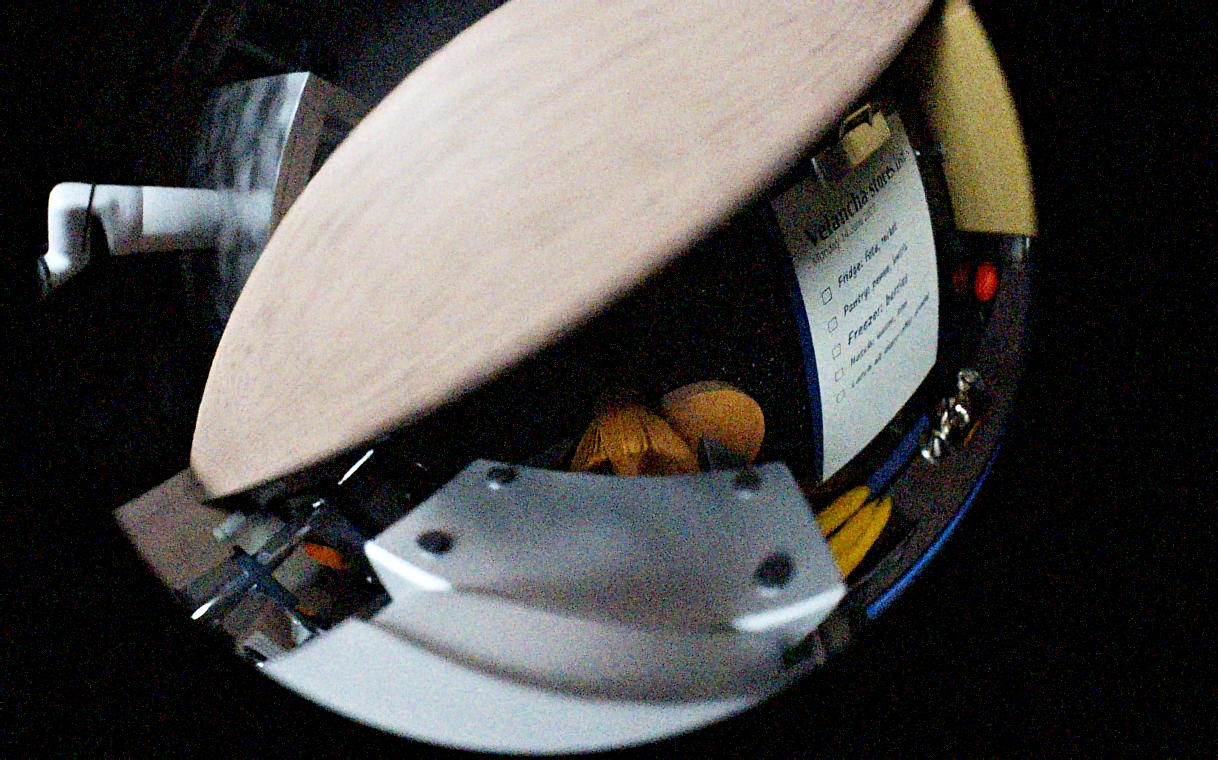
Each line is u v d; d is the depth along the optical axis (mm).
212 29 449
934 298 115
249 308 59
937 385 112
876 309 135
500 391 186
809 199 142
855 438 139
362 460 214
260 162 259
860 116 127
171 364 1120
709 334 164
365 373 53
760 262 156
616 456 99
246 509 318
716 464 69
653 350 169
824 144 137
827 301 144
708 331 164
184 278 328
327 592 345
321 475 232
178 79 566
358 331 52
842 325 142
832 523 119
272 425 62
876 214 131
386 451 207
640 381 172
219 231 285
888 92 114
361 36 1139
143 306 1104
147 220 152
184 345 1345
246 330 60
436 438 197
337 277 52
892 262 129
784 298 154
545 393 181
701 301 163
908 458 119
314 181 52
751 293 158
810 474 153
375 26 1124
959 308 102
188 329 1598
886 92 115
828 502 148
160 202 173
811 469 153
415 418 55
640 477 52
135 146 340
